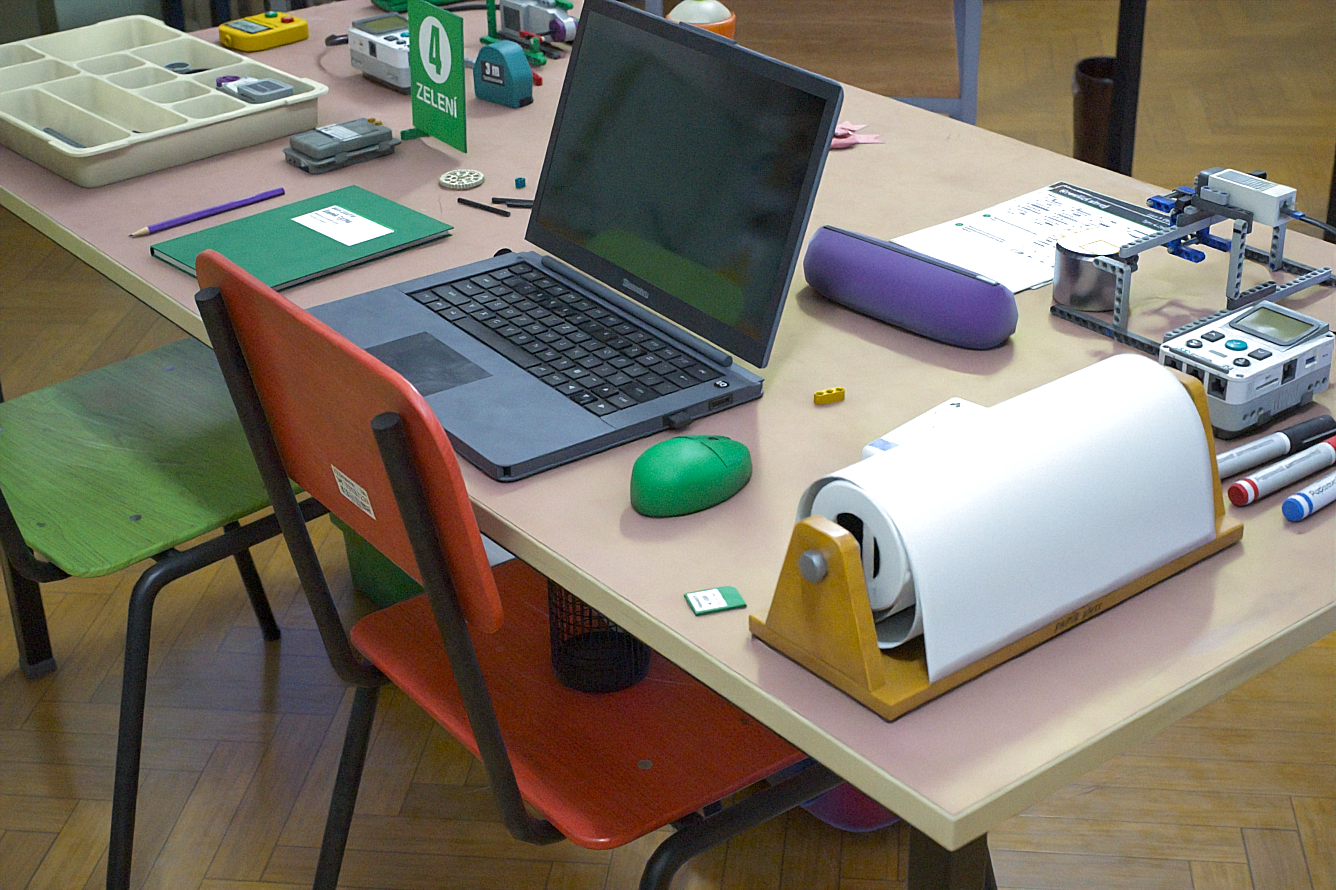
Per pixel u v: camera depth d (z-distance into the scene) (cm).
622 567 126.4
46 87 206.1
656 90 156.7
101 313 345.2
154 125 200.1
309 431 145.7
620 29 160.6
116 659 249.8
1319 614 120.3
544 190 167.7
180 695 242.6
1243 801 220.0
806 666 115.5
